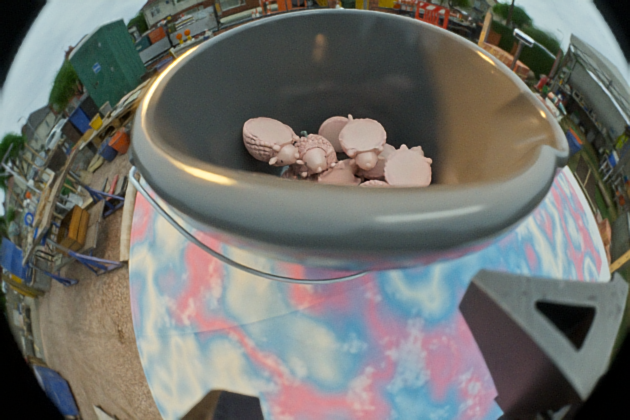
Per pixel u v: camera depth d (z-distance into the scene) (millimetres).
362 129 259
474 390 131
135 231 305
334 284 251
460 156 179
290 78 270
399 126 302
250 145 215
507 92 102
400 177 234
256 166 279
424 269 249
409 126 284
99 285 861
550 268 197
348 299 239
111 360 529
